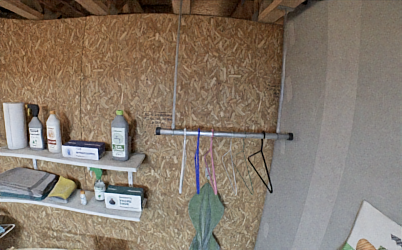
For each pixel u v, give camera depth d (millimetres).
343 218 568
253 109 1199
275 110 1209
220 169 1244
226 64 1150
